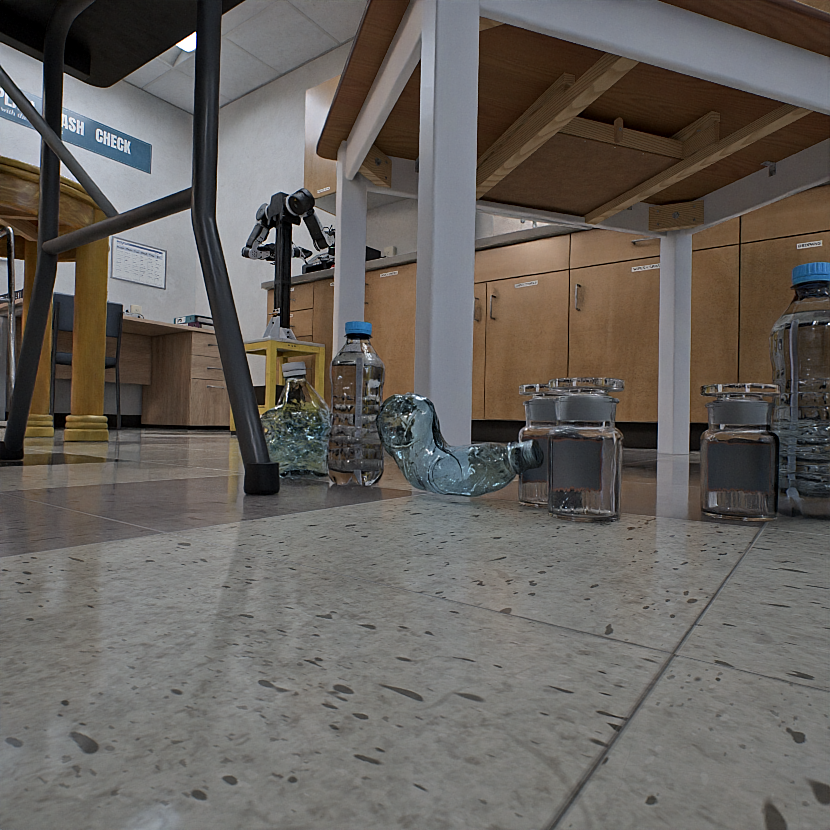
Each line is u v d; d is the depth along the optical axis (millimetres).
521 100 1183
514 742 132
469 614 221
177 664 170
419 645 189
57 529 370
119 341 3578
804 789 117
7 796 110
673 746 132
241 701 149
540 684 162
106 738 130
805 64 1006
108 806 107
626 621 217
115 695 150
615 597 247
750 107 1191
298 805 109
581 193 1488
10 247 1054
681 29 914
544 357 2337
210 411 4214
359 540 356
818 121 1239
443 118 765
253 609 221
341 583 260
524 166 1340
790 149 1364
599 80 961
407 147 1395
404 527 404
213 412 4235
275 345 2682
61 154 700
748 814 109
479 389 2515
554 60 1052
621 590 258
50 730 133
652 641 197
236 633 196
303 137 4121
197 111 633
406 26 927
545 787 116
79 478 679
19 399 901
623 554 332
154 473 761
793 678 170
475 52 782
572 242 2279
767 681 167
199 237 625
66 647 181
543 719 143
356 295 1373
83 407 1713
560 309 2301
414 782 117
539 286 2358
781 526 443
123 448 1369
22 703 145
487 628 206
